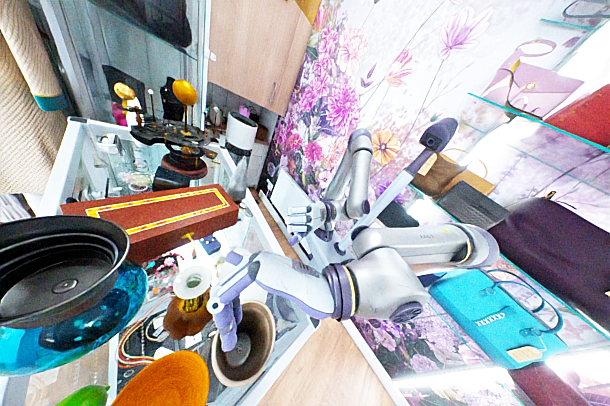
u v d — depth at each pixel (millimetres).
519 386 607
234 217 483
